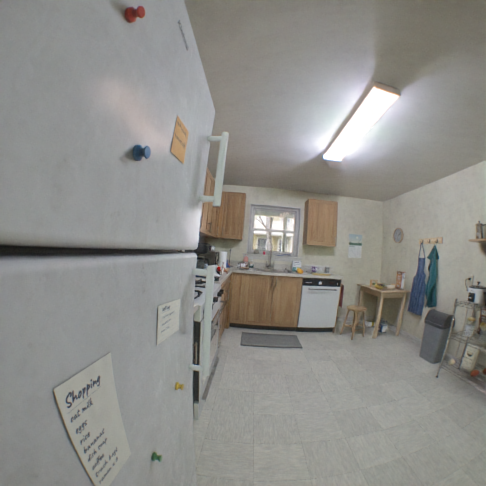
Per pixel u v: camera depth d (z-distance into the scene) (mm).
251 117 1682
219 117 1708
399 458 587
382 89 976
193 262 586
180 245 469
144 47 192
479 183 1405
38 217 112
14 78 58
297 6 598
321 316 3008
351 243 3685
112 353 208
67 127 124
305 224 3595
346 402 1307
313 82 1150
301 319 3018
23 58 56
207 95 526
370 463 629
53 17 58
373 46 723
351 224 3709
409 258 2782
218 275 2047
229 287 3105
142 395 268
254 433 1024
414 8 384
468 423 567
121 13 123
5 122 65
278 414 1232
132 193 253
